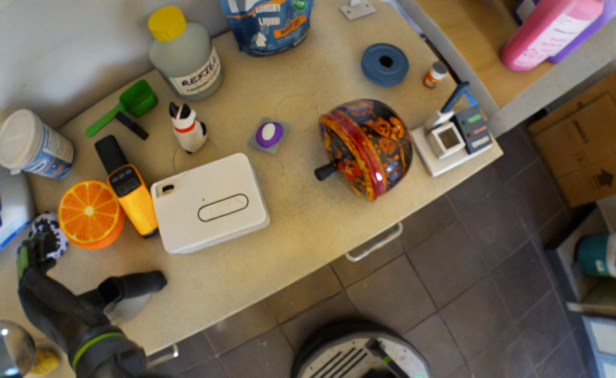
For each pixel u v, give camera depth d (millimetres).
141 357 211
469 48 482
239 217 382
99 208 377
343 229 444
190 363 1151
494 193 1335
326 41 506
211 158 458
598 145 1067
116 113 434
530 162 1375
